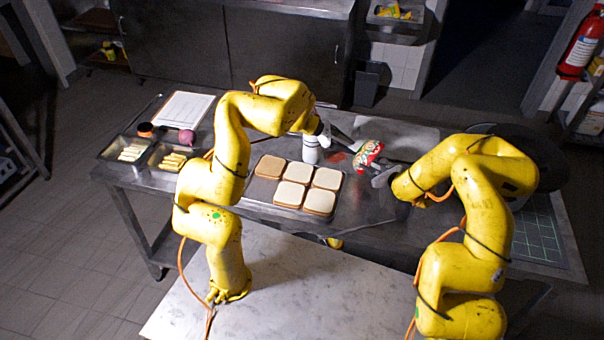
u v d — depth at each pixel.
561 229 1.320
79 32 3.459
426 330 0.749
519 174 0.739
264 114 0.860
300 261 1.170
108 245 2.263
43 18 3.110
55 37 3.256
